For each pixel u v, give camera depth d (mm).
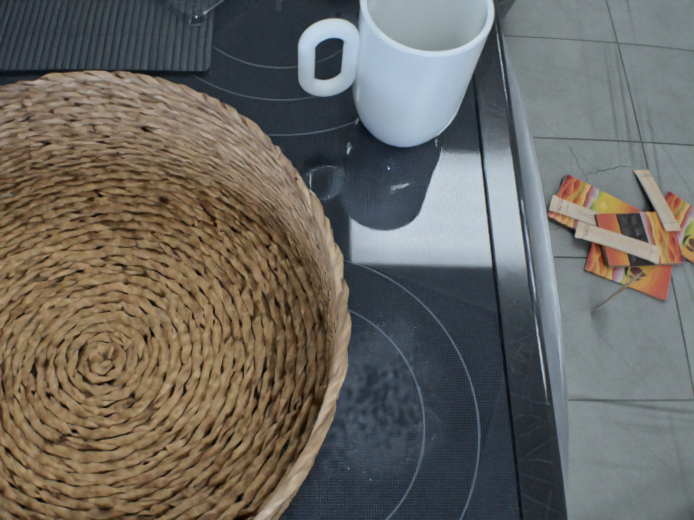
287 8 545
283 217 430
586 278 1467
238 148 401
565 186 1540
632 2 1834
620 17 1805
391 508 389
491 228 468
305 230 396
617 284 1465
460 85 422
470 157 494
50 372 405
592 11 1807
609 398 1357
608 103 1675
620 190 1568
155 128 421
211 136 409
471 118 509
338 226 464
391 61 395
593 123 1645
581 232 1471
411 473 398
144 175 466
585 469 1295
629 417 1342
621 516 1260
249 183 433
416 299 444
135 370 409
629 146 1623
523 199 482
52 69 502
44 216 448
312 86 442
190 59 513
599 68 1721
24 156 428
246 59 521
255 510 379
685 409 1355
